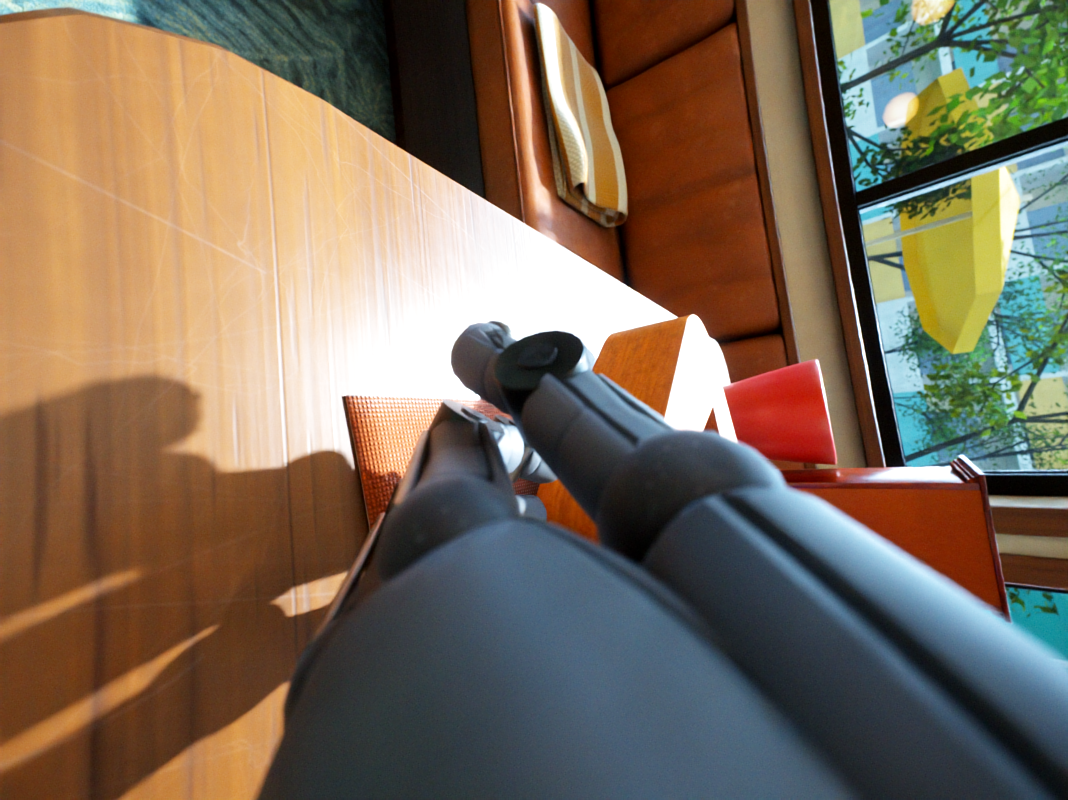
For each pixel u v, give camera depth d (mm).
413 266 118
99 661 60
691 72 1021
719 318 976
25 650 55
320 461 89
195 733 67
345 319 98
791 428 376
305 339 90
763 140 946
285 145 92
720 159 979
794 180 1022
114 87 70
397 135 1101
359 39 1053
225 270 79
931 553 340
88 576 60
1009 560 808
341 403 94
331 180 100
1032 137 876
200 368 74
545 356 57
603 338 221
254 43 836
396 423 105
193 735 67
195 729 67
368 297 104
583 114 932
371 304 105
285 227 89
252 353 81
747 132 960
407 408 108
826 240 973
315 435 89
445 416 71
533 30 868
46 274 61
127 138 71
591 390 52
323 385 92
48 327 60
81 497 60
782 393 383
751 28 1085
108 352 65
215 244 78
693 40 1046
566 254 199
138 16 693
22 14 64
